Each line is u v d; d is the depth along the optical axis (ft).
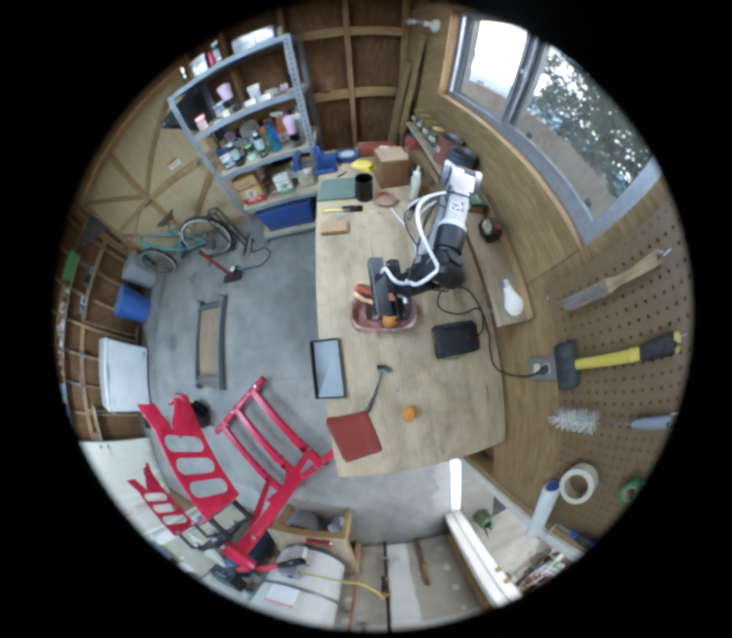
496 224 1.555
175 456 0.922
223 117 1.742
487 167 1.579
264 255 5.848
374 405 1.971
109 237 2.519
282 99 1.772
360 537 3.367
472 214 1.842
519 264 1.566
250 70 1.242
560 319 1.061
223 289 5.562
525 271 1.497
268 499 3.407
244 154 3.045
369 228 2.547
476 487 3.824
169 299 5.540
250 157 2.972
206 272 5.779
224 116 1.634
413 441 1.852
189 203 4.307
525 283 1.526
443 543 2.817
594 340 0.721
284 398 4.692
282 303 5.391
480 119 1.324
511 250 1.612
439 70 1.229
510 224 1.555
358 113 3.459
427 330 2.178
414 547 2.919
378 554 2.760
